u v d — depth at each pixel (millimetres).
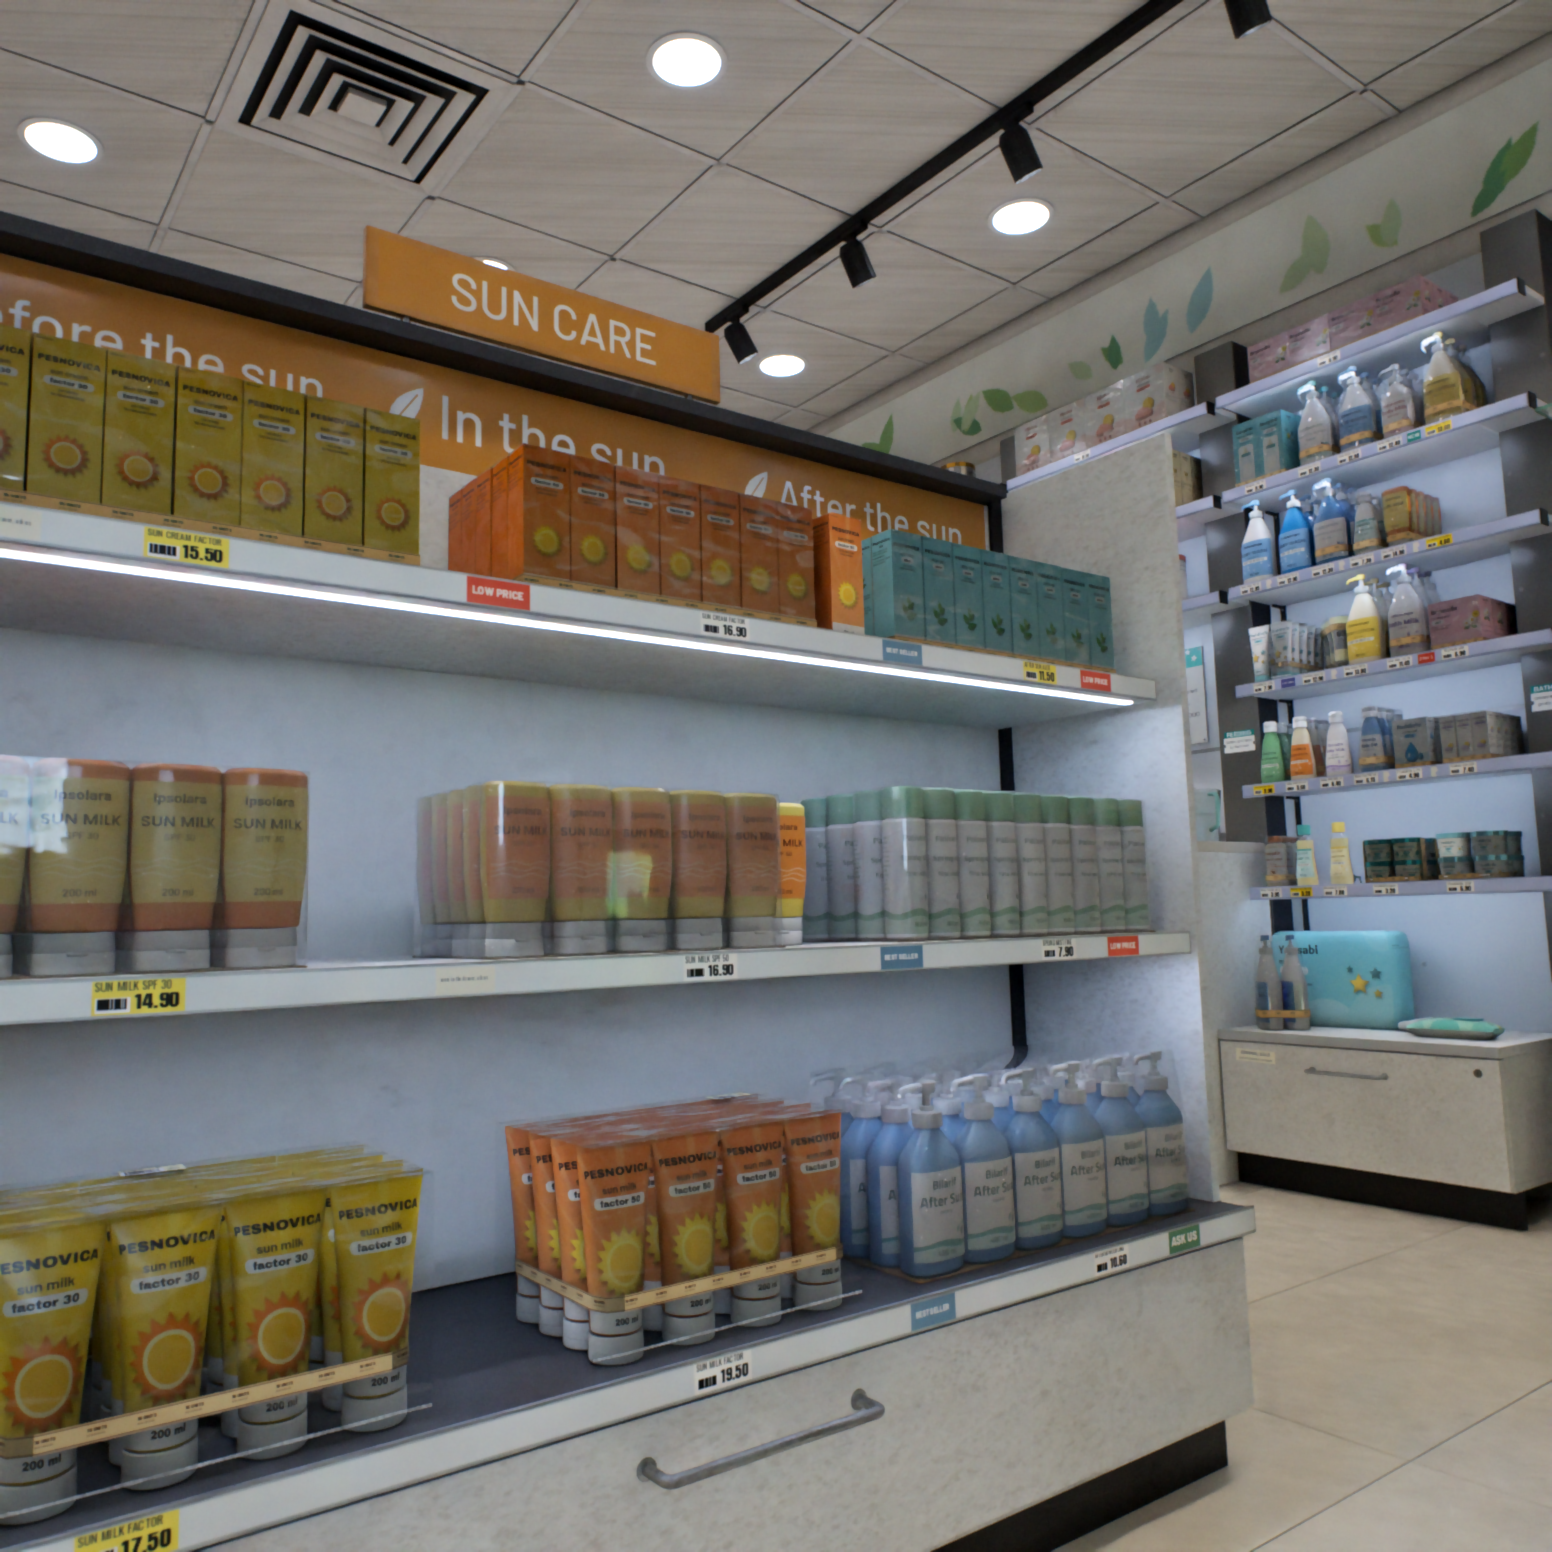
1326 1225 2781
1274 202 3704
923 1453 1242
